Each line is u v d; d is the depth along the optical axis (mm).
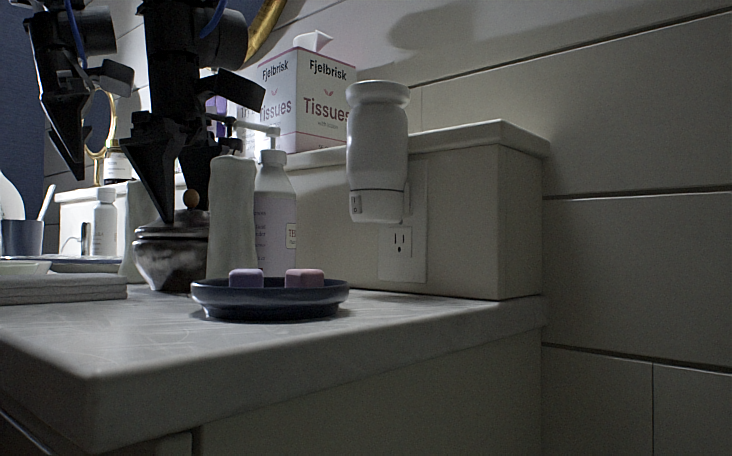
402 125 522
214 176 483
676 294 496
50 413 230
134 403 215
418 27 715
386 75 751
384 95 512
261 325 324
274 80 732
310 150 706
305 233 689
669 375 498
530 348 557
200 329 305
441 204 544
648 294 512
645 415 511
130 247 641
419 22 714
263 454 278
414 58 718
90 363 214
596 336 544
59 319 335
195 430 254
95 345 252
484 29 645
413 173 564
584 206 556
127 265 643
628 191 530
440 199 545
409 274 564
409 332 367
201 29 574
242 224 481
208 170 627
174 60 555
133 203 644
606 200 541
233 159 477
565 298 567
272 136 641
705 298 480
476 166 518
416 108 713
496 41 633
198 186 627
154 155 535
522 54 610
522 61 613
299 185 700
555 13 584
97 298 448
